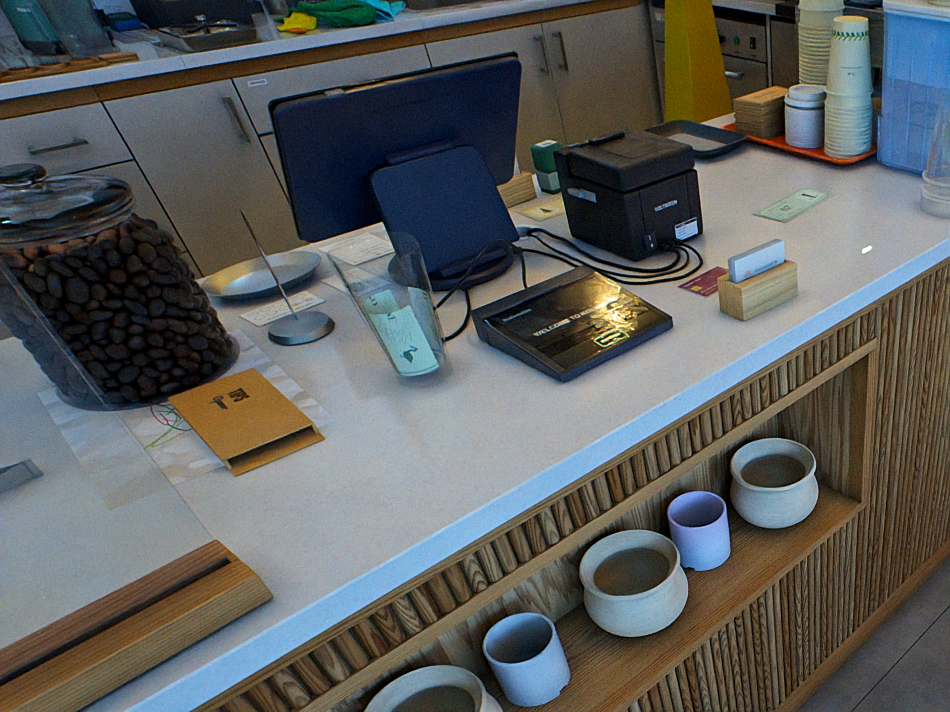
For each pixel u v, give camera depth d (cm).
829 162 143.8
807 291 106.7
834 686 170.8
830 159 141.9
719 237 119.9
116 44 212.5
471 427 82.8
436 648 106.3
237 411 82.1
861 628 173.8
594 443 81.1
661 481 96.5
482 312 93.5
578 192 109.8
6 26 218.3
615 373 90.9
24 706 53.3
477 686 100.9
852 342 118.3
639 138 112.6
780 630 141.9
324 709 72.9
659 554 125.0
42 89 187.2
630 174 104.8
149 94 203.6
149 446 79.9
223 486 75.3
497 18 261.6
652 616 115.6
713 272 110.5
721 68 251.4
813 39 147.9
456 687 106.3
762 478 145.6
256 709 68.3
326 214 98.5
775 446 140.2
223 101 215.8
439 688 105.8
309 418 83.7
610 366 92.0
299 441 80.3
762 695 148.4
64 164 197.1
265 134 227.7
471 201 105.8
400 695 100.9
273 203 235.4
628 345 93.9
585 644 119.4
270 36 221.2
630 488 93.0
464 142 105.2
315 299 103.6
